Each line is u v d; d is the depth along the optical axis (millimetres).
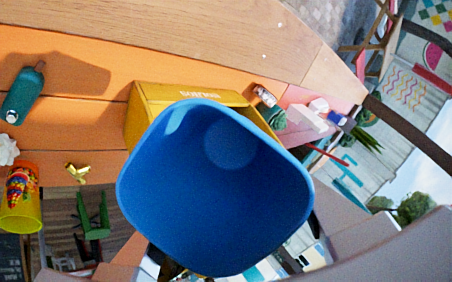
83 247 2123
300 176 58
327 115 1122
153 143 75
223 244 75
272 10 332
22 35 195
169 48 275
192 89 386
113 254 3133
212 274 59
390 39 2101
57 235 1906
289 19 368
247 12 307
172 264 3869
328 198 57
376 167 4650
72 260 2380
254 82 507
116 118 352
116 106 338
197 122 112
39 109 260
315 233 52
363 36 3123
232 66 360
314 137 1241
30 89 215
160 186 94
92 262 1900
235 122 154
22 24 157
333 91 776
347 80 825
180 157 120
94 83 293
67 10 179
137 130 295
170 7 241
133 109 316
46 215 1615
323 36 2393
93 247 1723
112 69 298
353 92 1046
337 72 682
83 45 252
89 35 208
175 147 108
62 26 185
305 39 437
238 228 83
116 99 331
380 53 4853
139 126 288
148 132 65
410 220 3947
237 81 470
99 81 296
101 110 326
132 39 240
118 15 214
